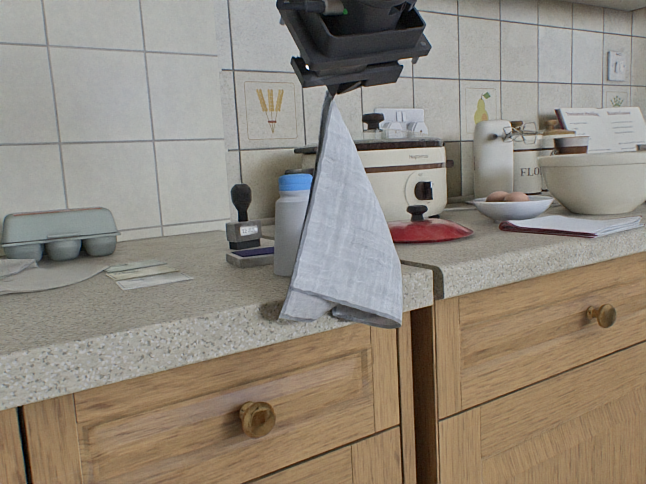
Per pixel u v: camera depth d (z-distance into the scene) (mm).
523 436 759
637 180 963
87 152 969
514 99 1532
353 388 627
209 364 527
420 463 701
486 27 1452
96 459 487
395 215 973
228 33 1084
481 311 694
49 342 424
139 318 478
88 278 674
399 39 424
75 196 964
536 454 785
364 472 639
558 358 786
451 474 690
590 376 832
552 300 770
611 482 889
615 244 801
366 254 511
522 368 746
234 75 1099
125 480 497
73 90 949
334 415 610
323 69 413
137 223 1024
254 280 608
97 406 476
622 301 862
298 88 1176
